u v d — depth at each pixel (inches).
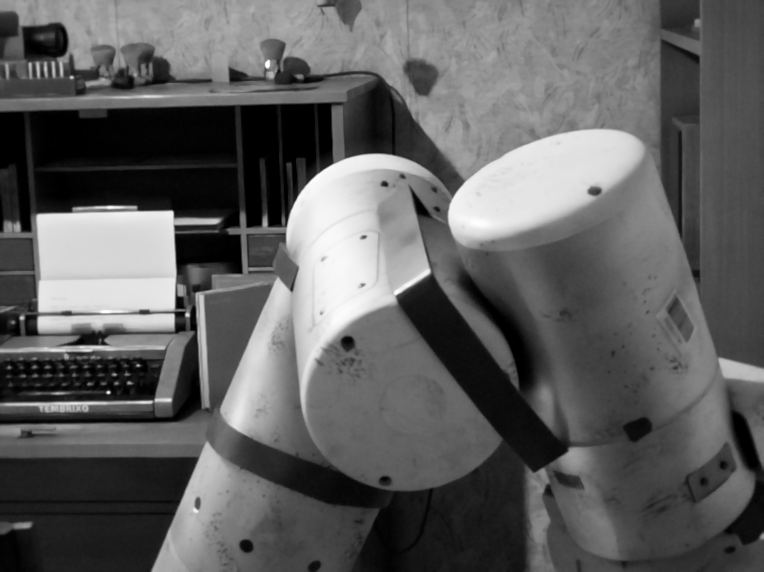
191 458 104.29
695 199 106.84
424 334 28.74
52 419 90.85
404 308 28.63
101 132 118.86
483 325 29.05
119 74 118.52
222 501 34.93
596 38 114.55
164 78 118.23
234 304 93.02
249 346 35.39
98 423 90.97
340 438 29.51
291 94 99.34
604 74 114.91
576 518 31.63
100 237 99.06
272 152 115.91
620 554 31.33
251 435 34.39
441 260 30.69
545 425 29.92
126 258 99.16
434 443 29.69
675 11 112.63
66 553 106.29
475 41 115.46
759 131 79.93
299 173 111.15
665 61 113.27
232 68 117.58
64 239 99.23
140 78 113.15
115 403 90.44
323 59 116.79
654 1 113.71
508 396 29.40
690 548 31.02
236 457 34.44
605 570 34.66
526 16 114.79
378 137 117.34
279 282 34.82
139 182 119.20
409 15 115.51
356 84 105.94
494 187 29.76
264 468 34.15
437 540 122.02
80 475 105.27
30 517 106.13
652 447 30.01
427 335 28.75
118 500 105.30
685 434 30.13
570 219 28.08
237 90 100.51
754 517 33.71
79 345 98.47
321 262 31.73
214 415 35.74
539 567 121.54
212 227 110.30
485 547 121.72
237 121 110.46
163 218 98.62
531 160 30.21
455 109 116.43
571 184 28.68
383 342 28.81
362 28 116.13
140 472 104.81
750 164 80.24
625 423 29.76
